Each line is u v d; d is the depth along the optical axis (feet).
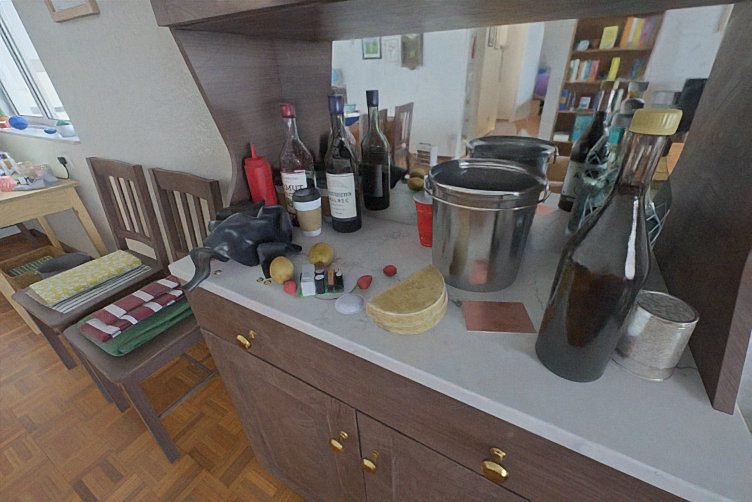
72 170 5.858
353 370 1.618
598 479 1.134
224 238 1.951
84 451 3.895
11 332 5.812
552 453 1.188
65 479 3.628
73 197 5.752
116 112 4.184
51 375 4.925
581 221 1.568
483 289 1.758
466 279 1.749
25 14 4.204
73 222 7.247
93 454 3.860
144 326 3.408
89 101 4.404
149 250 5.763
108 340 3.195
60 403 4.490
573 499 1.244
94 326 3.295
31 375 4.939
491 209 1.446
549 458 1.208
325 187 2.495
